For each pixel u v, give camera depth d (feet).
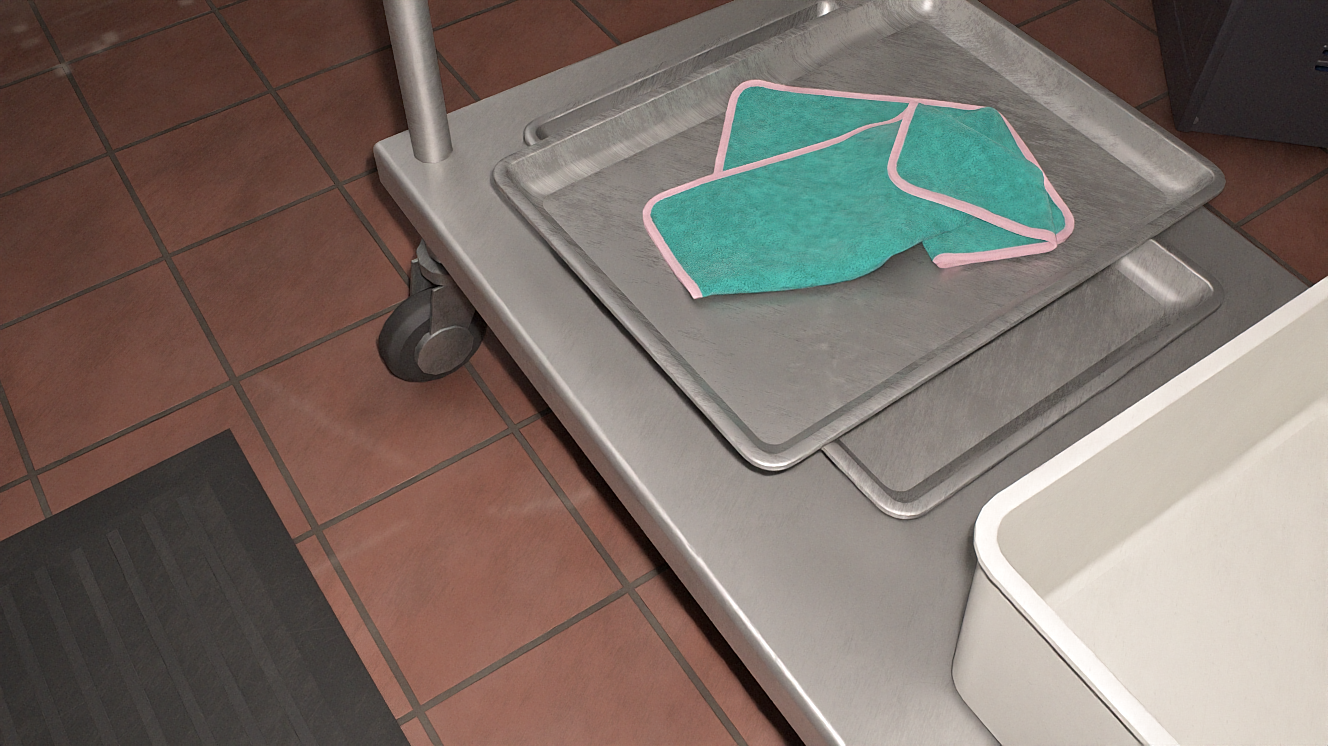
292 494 2.636
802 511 1.858
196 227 3.151
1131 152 2.232
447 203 2.276
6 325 2.932
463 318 2.693
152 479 2.643
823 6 2.572
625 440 1.938
